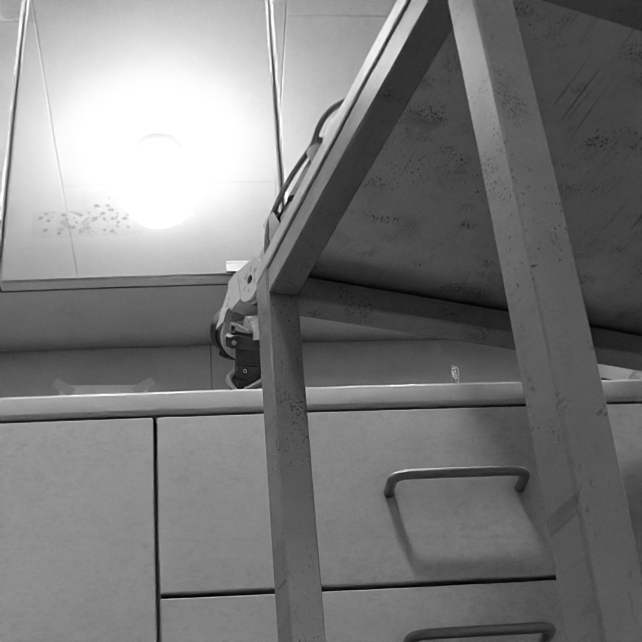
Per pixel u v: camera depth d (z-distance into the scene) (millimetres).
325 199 895
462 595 1088
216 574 1076
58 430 1128
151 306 1664
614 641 492
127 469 1116
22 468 1107
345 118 855
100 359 1741
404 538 1109
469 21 665
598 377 558
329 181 878
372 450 1148
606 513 521
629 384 1208
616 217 983
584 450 533
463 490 1137
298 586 880
